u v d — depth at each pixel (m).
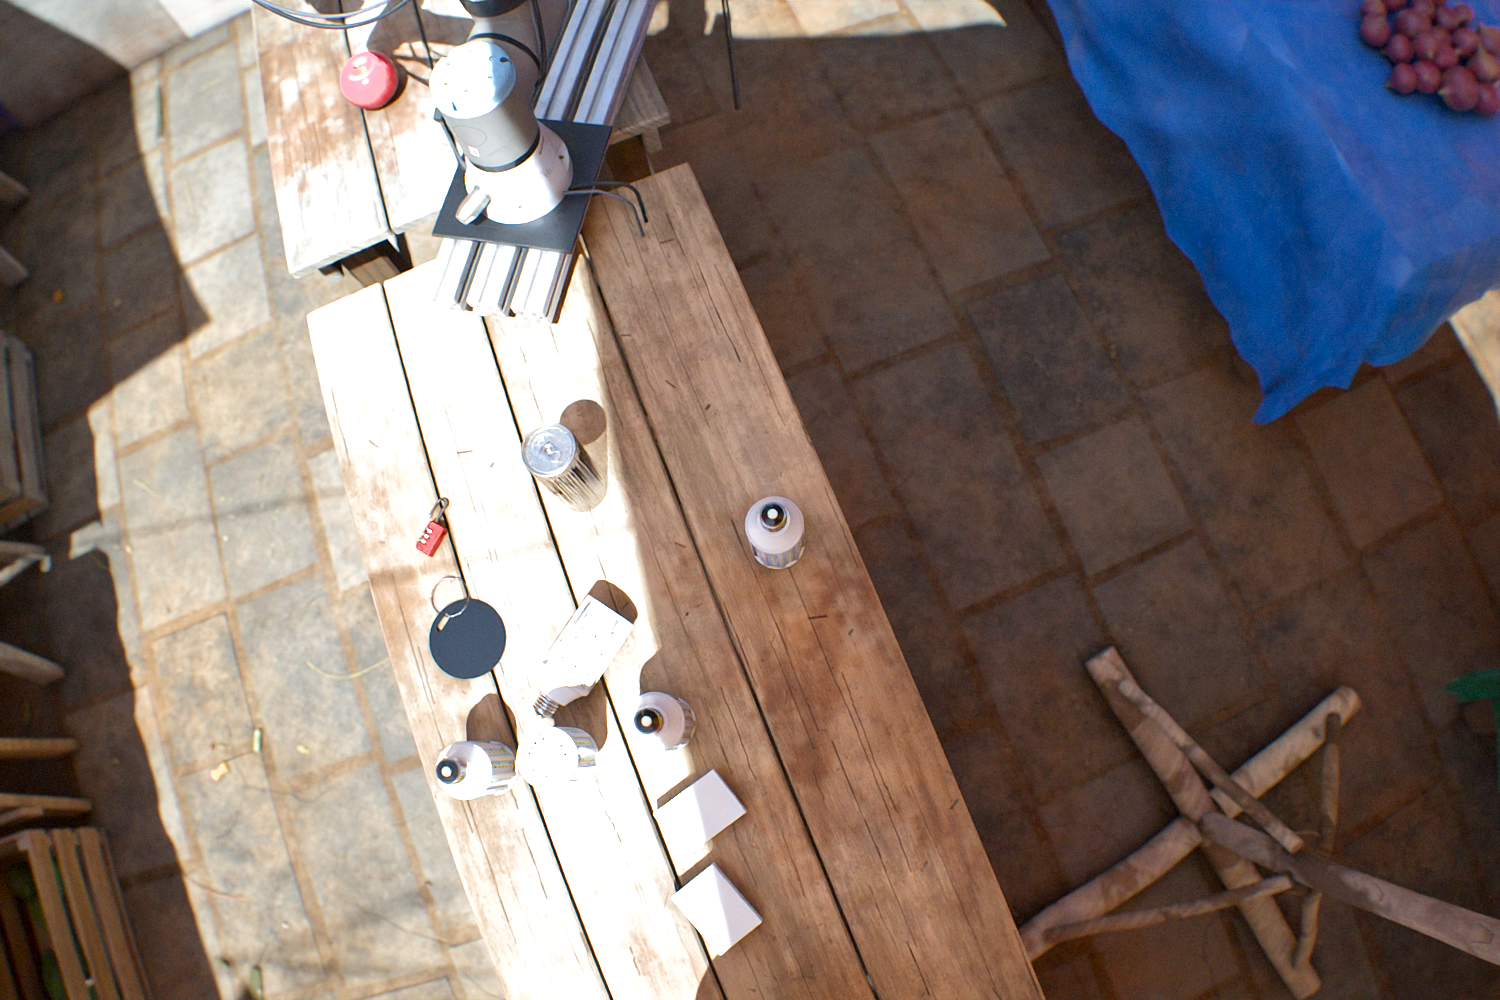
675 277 1.133
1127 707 1.609
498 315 1.087
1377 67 1.278
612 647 0.973
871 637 1.001
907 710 0.977
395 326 1.140
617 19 1.167
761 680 0.995
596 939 0.927
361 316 1.147
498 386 1.106
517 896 0.944
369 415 1.108
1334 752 1.435
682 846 0.926
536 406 1.097
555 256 1.070
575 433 1.084
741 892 0.934
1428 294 1.225
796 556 1.001
